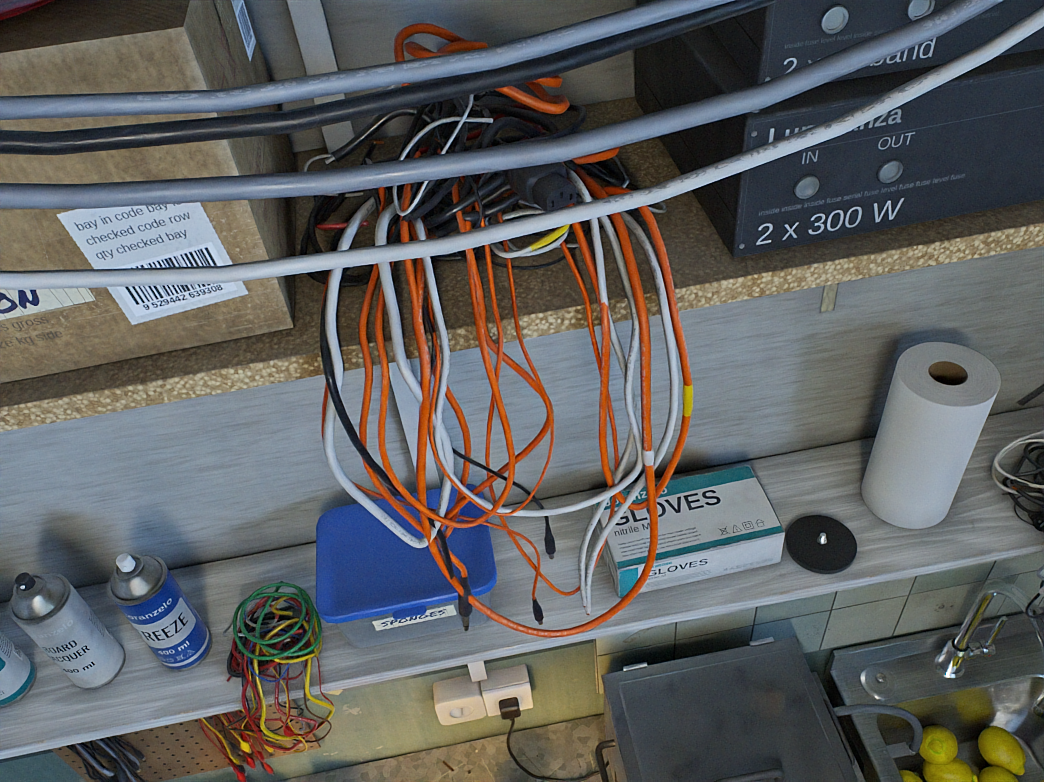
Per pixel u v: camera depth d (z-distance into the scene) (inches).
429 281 23.79
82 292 22.75
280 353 24.24
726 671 56.65
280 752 63.10
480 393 42.59
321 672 42.48
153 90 19.61
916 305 43.36
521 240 27.04
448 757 67.34
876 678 66.99
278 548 48.23
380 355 23.62
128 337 24.00
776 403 46.72
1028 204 25.95
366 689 60.24
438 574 41.08
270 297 23.95
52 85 19.15
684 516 44.01
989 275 42.76
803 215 24.45
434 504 44.08
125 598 38.94
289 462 43.71
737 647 64.73
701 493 44.90
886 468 43.62
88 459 41.35
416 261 24.17
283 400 40.80
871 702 66.67
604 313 24.11
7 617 46.46
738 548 42.80
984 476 47.19
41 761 59.53
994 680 67.07
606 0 30.51
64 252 21.94
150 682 42.97
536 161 11.09
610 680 57.33
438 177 11.13
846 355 45.02
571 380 43.00
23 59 18.71
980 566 62.20
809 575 43.84
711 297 25.07
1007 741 69.55
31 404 23.72
